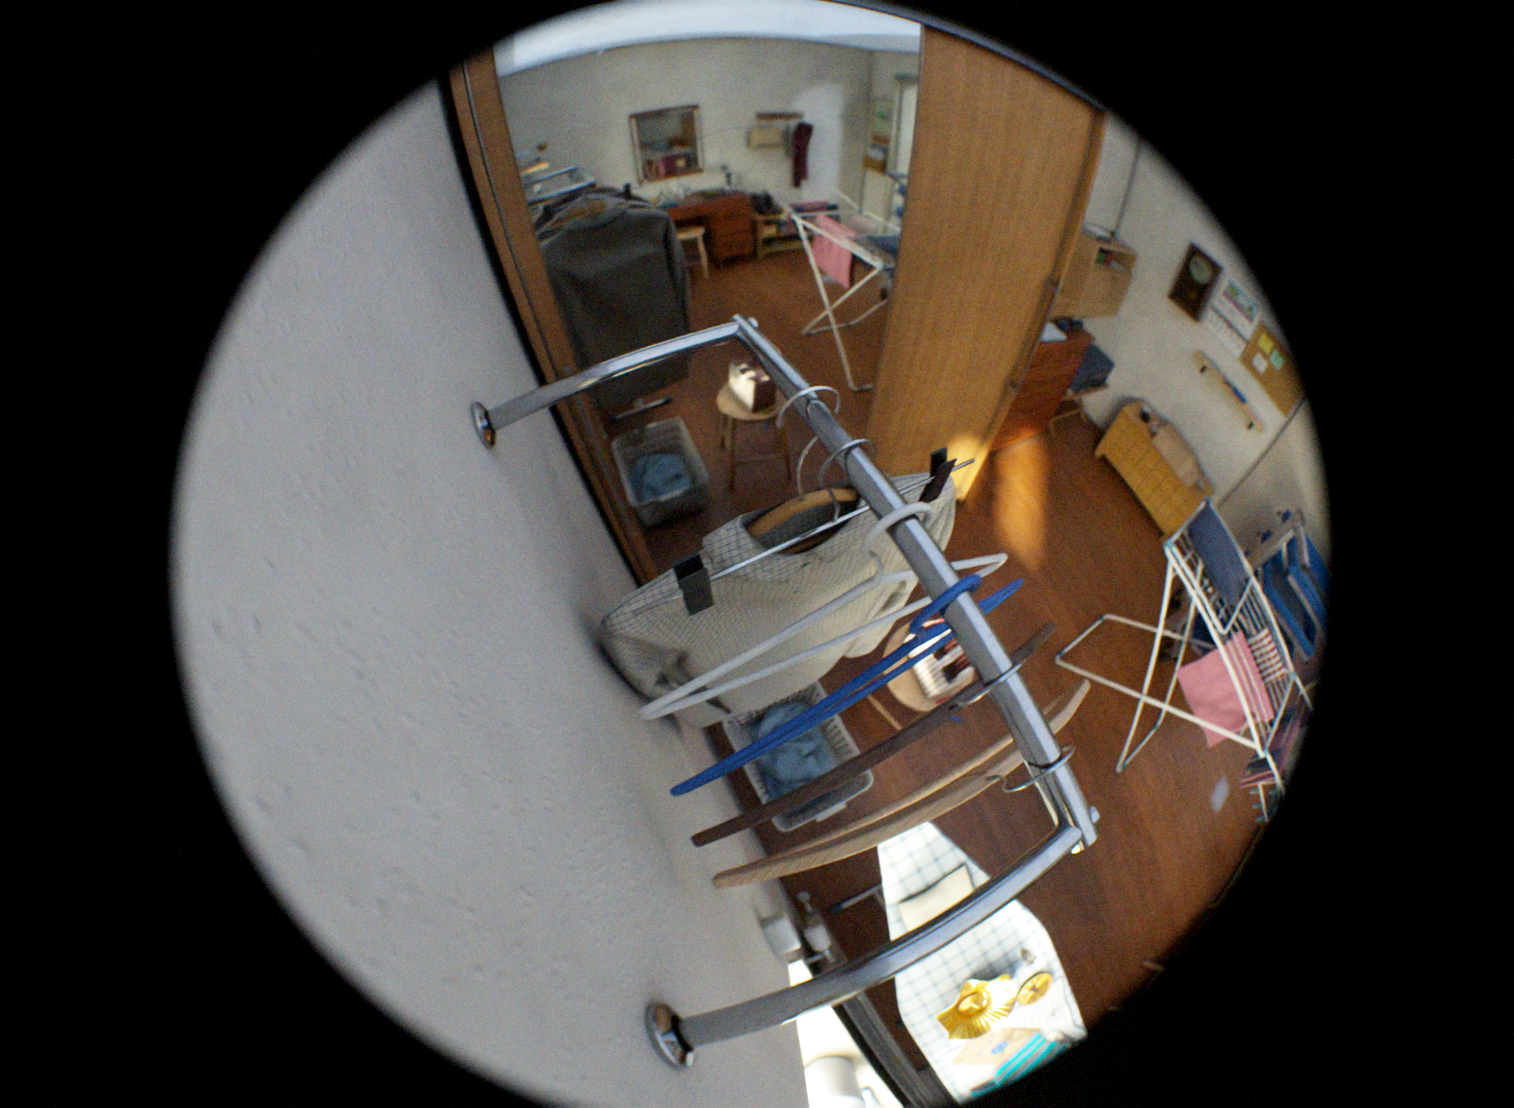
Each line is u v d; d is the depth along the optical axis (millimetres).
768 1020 132
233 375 53
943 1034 503
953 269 967
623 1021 115
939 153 639
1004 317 1199
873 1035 603
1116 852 1283
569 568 527
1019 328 1272
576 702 332
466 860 107
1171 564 1033
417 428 200
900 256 888
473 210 459
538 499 485
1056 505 2213
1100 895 1190
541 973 99
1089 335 1732
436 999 50
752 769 1572
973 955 610
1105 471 2347
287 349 82
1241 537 1563
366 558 125
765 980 376
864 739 1692
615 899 199
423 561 173
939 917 159
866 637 914
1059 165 674
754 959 398
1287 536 844
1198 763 1392
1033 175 709
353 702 92
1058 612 1903
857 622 768
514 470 412
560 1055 69
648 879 269
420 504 185
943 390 1423
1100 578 1979
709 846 570
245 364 58
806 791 288
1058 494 2251
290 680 68
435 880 86
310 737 68
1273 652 785
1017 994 494
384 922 56
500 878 119
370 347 150
